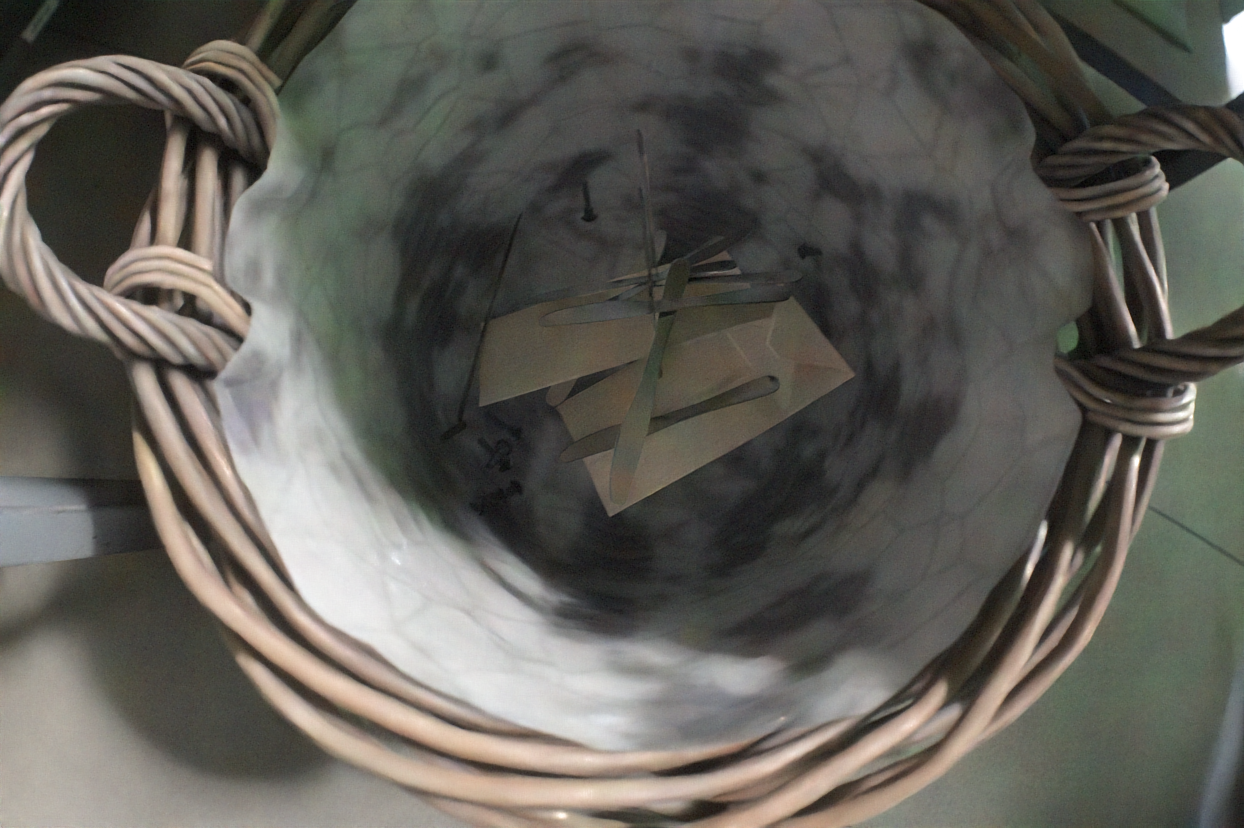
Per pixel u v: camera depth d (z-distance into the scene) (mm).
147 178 682
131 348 202
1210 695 563
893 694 230
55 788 533
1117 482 212
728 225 618
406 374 483
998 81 276
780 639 321
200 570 200
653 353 493
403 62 337
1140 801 540
